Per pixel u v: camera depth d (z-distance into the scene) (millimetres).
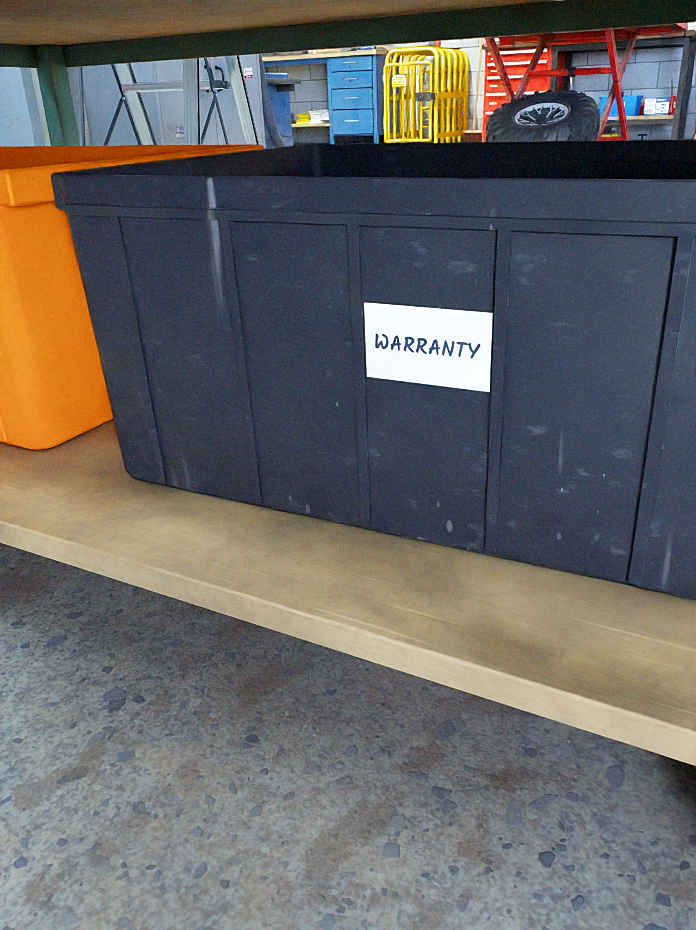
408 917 408
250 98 4338
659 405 343
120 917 413
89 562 451
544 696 331
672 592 383
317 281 394
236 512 480
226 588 405
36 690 578
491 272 352
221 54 928
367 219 365
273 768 502
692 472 351
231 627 641
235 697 564
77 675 592
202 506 489
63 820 471
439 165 653
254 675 585
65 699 568
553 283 342
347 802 476
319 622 379
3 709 561
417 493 424
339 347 405
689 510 359
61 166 520
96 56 1013
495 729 528
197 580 413
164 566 426
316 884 427
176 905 418
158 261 434
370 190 361
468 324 367
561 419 368
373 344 395
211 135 4100
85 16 738
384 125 7634
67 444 588
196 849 449
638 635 359
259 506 487
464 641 359
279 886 426
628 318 334
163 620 652
